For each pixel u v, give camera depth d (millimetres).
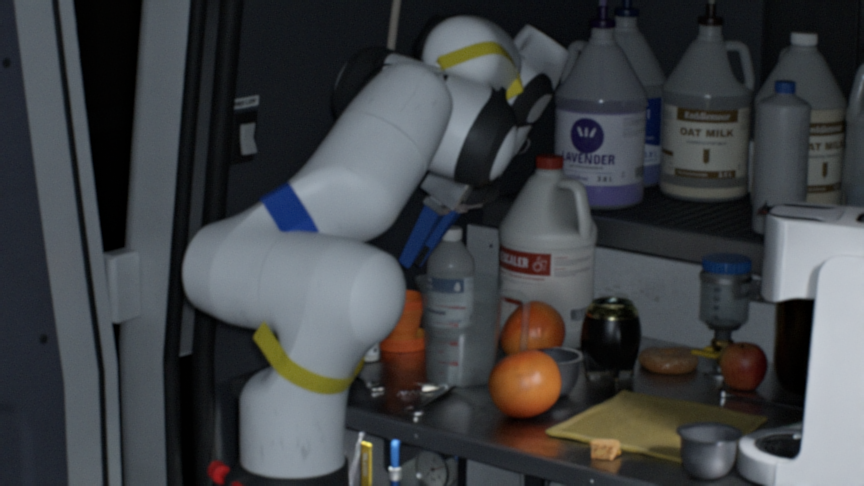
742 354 2726
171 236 2676
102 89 13465
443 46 2219
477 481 2617
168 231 2698
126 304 2730
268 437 1959
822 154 3045
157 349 2755
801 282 2297
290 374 1928
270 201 1986
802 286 2298
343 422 1993
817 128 3032
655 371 2828
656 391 2747
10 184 2490
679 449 2492
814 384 2306
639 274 3015
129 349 2792
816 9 3201
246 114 2714
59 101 2545
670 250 2991
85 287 2632
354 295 1878
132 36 13619
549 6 3280
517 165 3335
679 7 3329
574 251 2902
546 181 2913
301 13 2763
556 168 2920
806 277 2294
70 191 2585
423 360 2886
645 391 2747
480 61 2214
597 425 2584
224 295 1958
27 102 2504
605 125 3066
